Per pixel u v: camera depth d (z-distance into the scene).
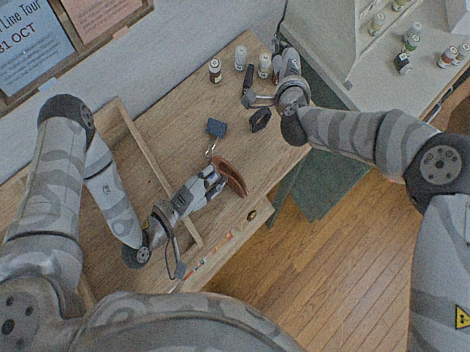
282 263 1.518
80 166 0.354
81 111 0.382
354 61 0.812
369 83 0.889
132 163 0.721
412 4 0.938
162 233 0.512
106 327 0.218
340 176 1.120
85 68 0.580
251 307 0.262
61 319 0.236
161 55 0.704
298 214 1.603
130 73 0.671
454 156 0.243
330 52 0.872
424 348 0.228
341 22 0.785
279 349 0.211
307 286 1.480
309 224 1.584
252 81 0.782
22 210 0.287
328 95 0.950
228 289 1.479
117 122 0.688
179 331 0.205
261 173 0.709
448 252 0.233
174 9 0.643
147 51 0.665
